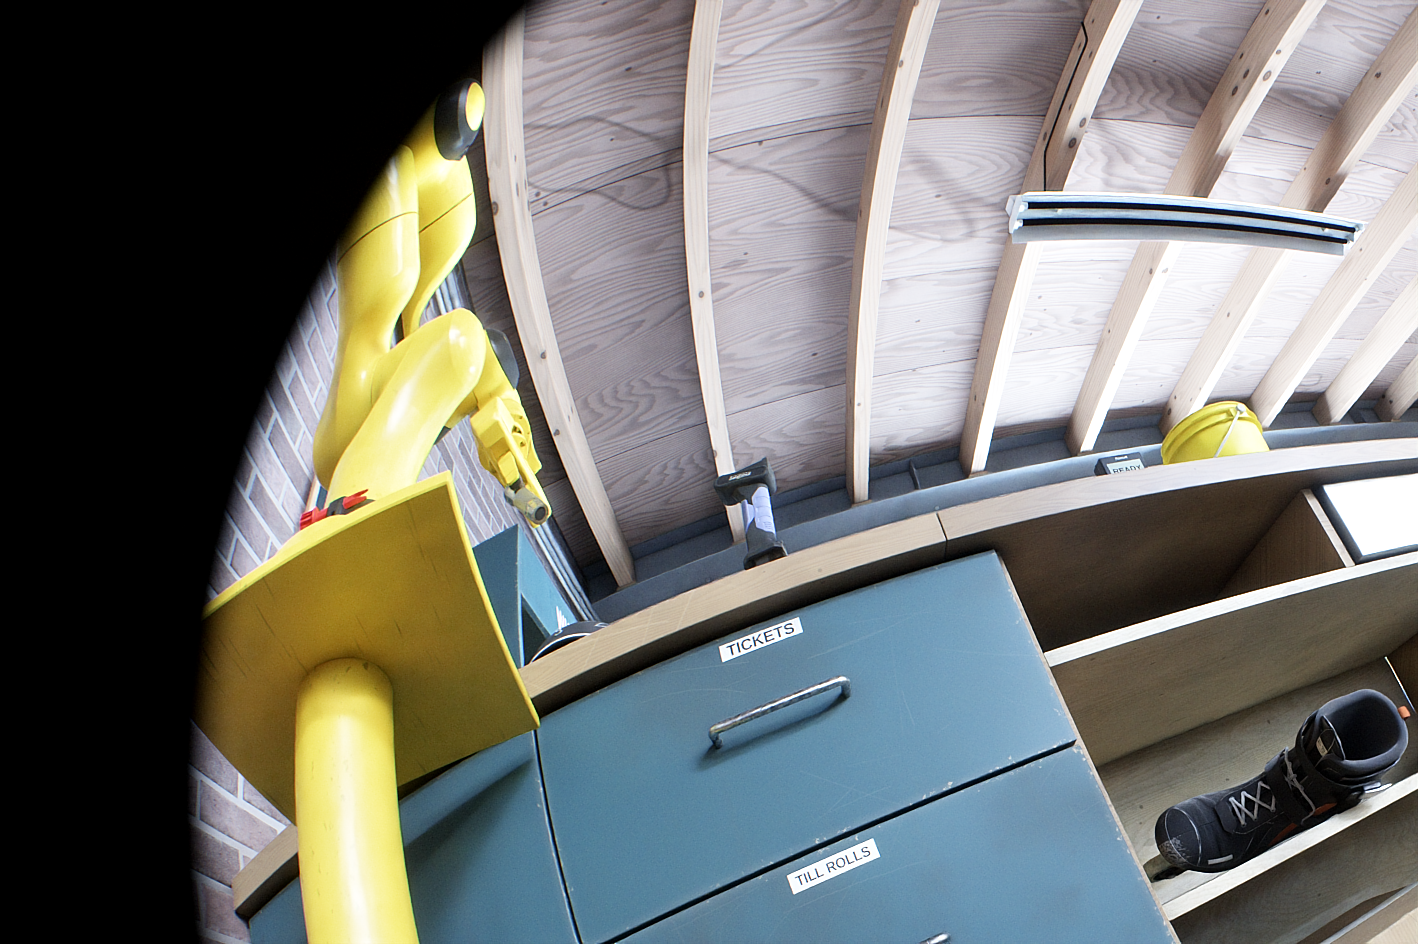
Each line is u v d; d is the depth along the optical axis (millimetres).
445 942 364
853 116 1274
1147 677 977
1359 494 1035
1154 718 1215
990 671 710
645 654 531
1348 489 1028
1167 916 752
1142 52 1525
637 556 2385
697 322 1497
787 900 562
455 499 213
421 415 244
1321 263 3077
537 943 426
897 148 1370
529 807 448
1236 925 1380
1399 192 2667
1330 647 1353
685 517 2427
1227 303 3062
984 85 1412
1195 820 940
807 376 2215
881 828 620
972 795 668
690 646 572
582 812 479
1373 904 1292
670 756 537
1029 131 1686
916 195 1720
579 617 2073
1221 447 1068
